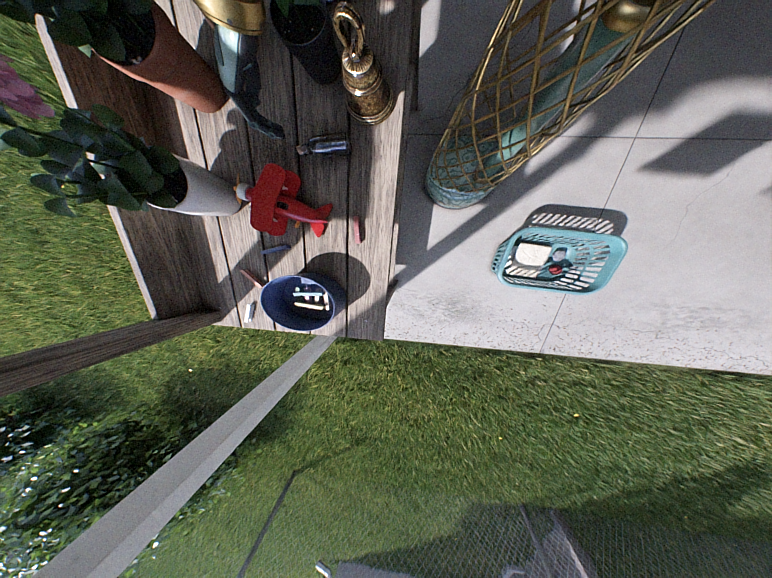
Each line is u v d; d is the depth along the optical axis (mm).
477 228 1130
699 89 849
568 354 1355
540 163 994
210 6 160
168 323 400
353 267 421
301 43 259
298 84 320
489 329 1347
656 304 1182
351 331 479
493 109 939
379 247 400
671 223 1030
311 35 255
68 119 215
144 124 353
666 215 1020
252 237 419
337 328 480
